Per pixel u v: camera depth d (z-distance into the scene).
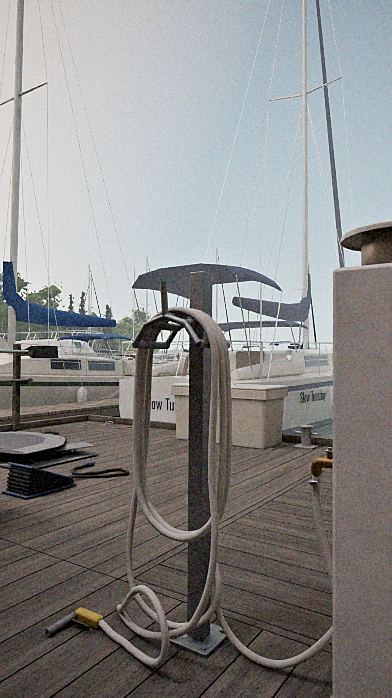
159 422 5.525
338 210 14.067
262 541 2.113
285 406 7.647
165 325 1.347
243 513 2.495
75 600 1.587
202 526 1.355
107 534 2.183
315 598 1.611
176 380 7.221
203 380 1.365
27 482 2.736
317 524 1.166
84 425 5.719
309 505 2.640
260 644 1.349
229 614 1.506
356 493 1.008
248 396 4.332
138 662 1.265
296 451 4.191
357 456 1.009
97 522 2.342
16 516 2.422
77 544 2.064
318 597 1.618
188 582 1.373
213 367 1.209
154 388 7.449
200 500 1.358
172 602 1.578
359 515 1.004
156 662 1.196
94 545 2.054
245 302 9.164
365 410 1.002
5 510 2.516
